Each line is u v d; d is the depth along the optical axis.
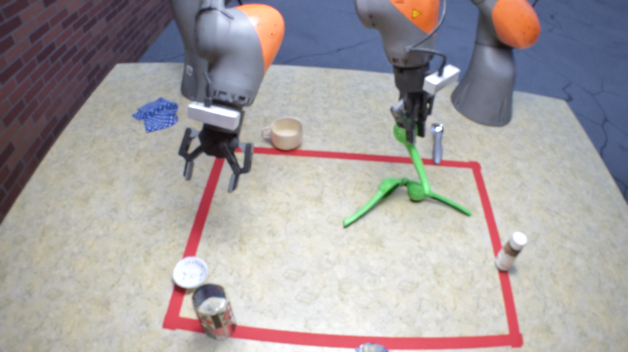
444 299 0.783
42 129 1.962
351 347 0.706
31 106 1.831
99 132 1.134
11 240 0.819
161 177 1.006
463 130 1.206
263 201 0.962
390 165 1.072
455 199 0.991
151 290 0.770
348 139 1.144
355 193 0.993
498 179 1.051
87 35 2.313
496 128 1.228
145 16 3.187
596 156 1.163
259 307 0.761
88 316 0.707
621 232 0.912
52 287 0.743
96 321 0.702
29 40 1.722
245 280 0.804
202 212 0.928
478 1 0.970
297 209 0.949
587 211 0.971
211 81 0.694
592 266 0.831
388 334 0.727
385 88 1.356
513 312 0.753
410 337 0.722
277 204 0.957
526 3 0.945
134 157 1.057
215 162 1.053
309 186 1.004
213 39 0.640
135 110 1.219
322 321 0.745
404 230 0.914
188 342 0.695
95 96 1.282
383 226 0.921
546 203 0.990
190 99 1.253
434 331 0.730
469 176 1.055
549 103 1.386
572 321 0.724
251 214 0.932
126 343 0.677
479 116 1.225
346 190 0.999
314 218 0.931
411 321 0.747
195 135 0.747
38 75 1.855
